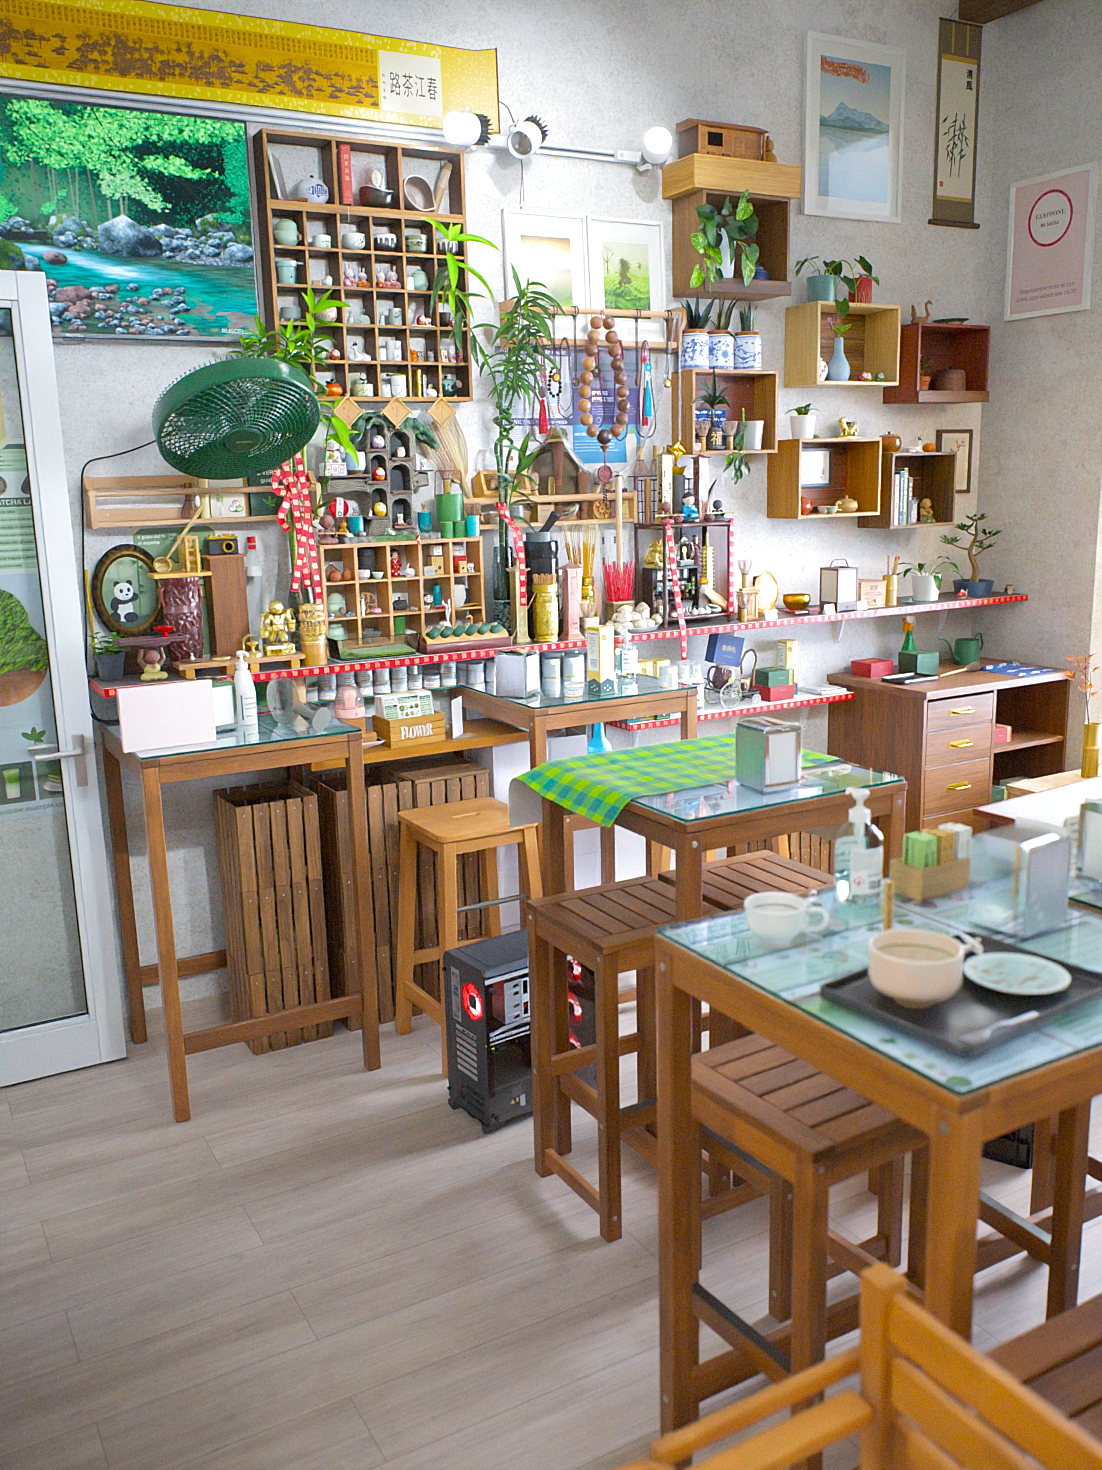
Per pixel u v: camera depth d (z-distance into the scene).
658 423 4.587
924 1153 2.291
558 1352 2.526
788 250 4.511
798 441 4.688
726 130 4.340
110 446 3.672
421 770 4.106
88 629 3.728
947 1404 1.240
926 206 5.036
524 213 4.164
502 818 3.739
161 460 3.749
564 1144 3.243
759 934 1.833
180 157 3.574
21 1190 3.161
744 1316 2.618
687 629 4.439
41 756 3.530
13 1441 2.330
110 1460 2.278
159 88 3.568
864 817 1.994
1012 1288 2.683
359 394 3.922
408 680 4.160
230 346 3.792
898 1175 2.712
